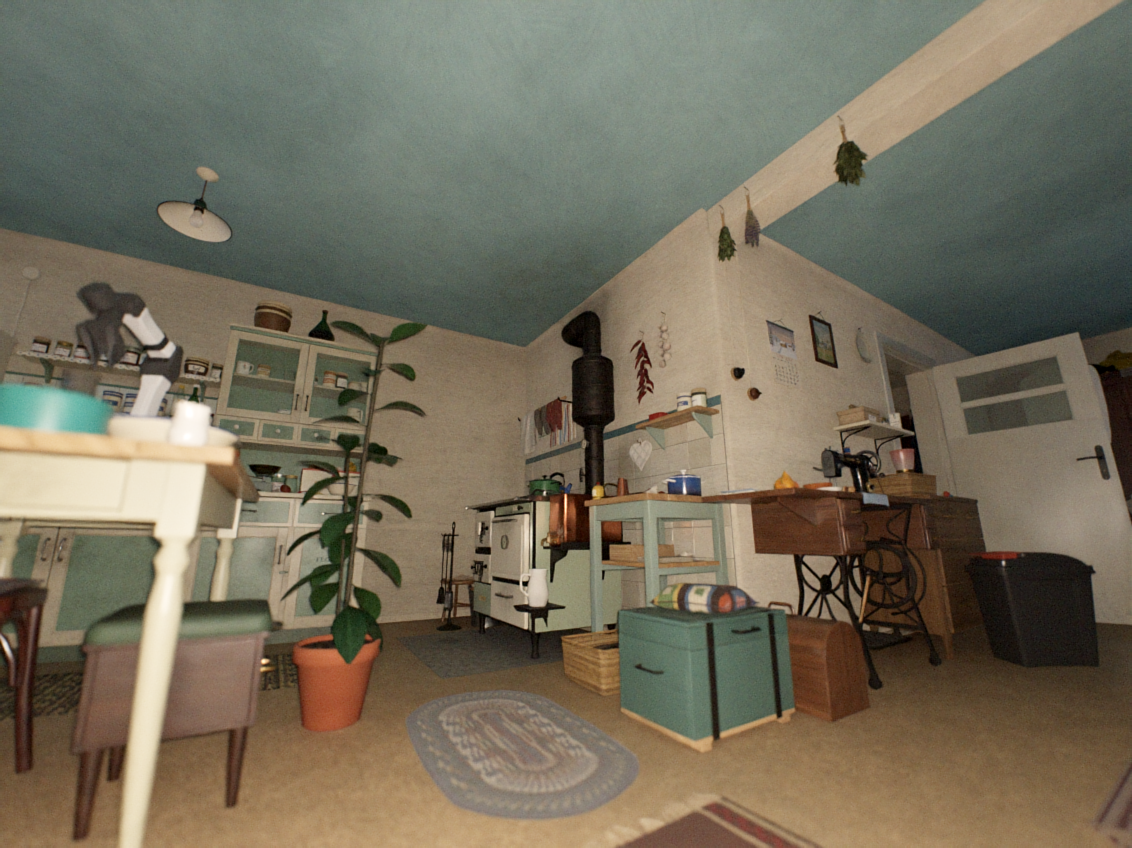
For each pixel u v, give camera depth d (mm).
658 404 2679
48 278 2653
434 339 3916
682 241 2666
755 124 1984
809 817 936
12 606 898
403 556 3427
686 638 1309
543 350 4073
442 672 2023
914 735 1318
